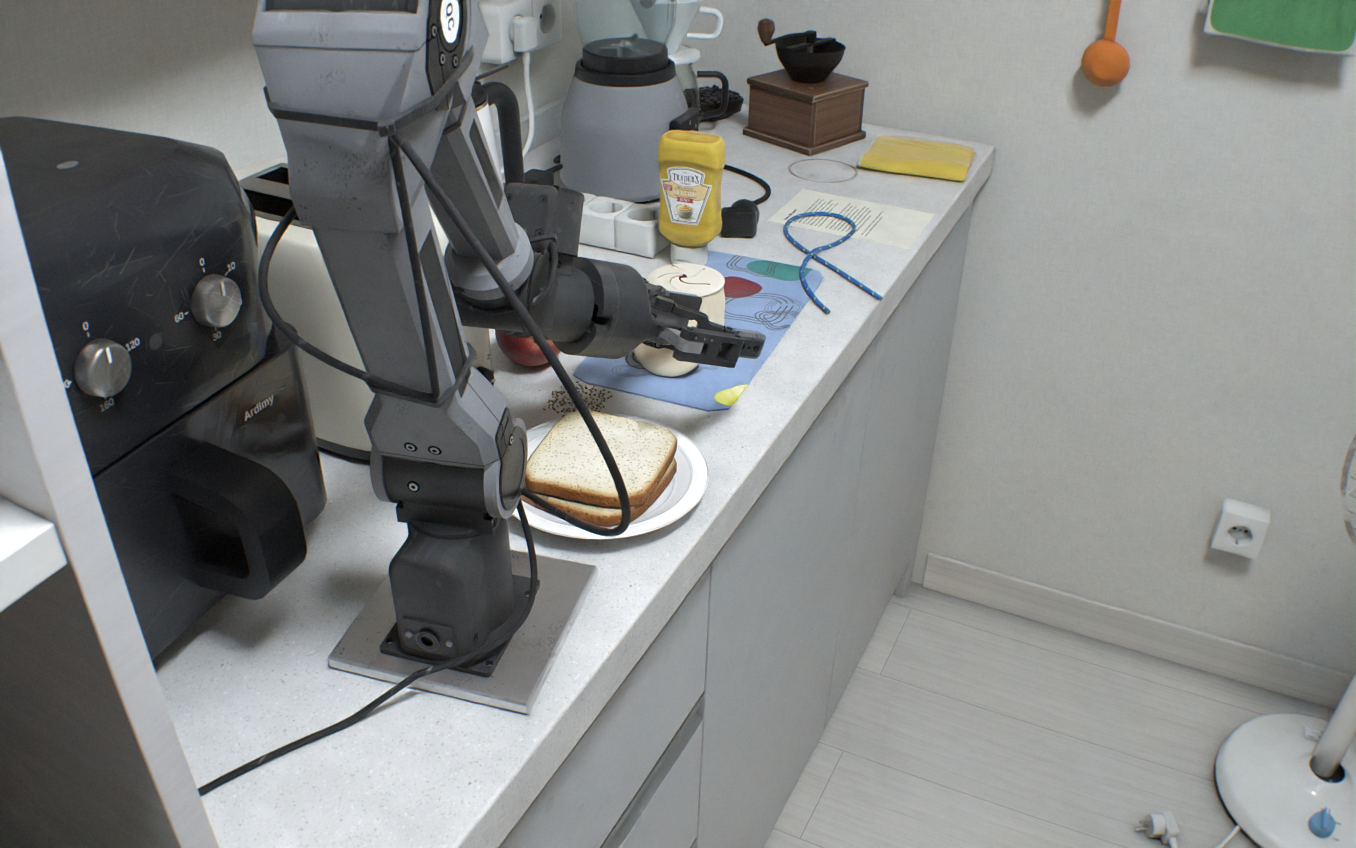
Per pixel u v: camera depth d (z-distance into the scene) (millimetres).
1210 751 1722
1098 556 1884
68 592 381
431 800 628
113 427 613
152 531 659
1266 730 1701
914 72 1644
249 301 696
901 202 1424
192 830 456
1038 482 1874
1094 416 1768
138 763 428
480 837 624
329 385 883
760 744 1292
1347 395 1552
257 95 1112
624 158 1362
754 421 975
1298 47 1319
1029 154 1621
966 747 1748
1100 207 1607
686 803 1071
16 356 329
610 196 1388
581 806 814
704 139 1175
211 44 1039
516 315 727
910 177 1505
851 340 1110
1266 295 1547
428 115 492
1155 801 1641
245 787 631
